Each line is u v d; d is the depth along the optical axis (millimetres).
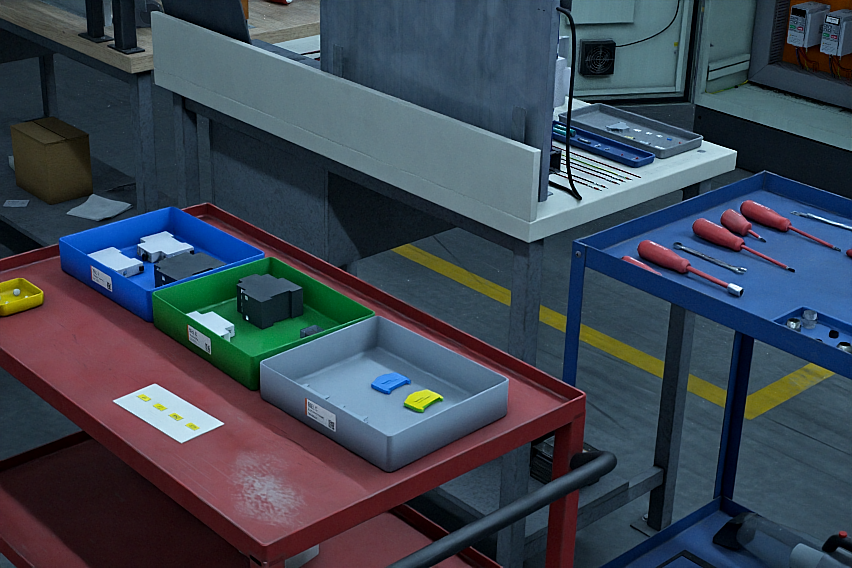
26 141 4368
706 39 5321
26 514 2281
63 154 4335
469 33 2535
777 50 5546
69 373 1967
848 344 2098
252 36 3541
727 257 2434
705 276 2328
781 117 5163
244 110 3024
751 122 5747
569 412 1892
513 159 2446
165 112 5812
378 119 2693
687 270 2355
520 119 2466
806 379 3859
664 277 2265
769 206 2657
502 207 2500
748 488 3358
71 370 1975
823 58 5450
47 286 2221
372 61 2759
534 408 1912
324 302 2133
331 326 2113
